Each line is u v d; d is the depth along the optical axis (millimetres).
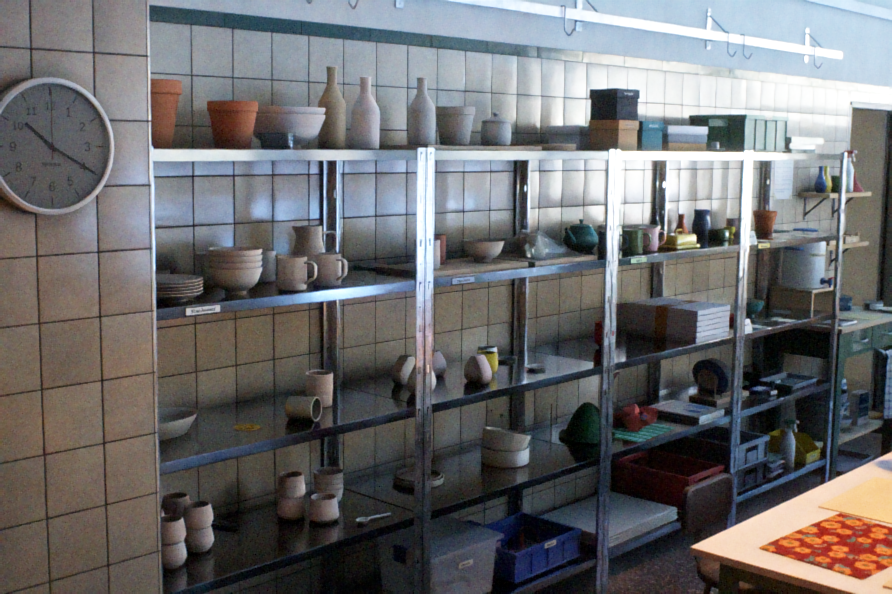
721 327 4968
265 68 3603
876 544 2862
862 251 7670
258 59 3580
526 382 3992
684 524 3530
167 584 3047
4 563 2521
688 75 5381
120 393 2696
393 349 4138
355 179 3924
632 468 5094
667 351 4633
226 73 3498
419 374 3588
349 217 3924
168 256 3413
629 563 4867
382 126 3992
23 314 2499
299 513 3590
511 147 3859
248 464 3709
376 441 4121
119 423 2702
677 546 5079
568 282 4857
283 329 3760
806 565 2727
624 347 4707
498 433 4192
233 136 3103
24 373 2514
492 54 4370
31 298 2509
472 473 4125
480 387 3901
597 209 4956
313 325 3852
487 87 4367
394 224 4080
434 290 4266
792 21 6073
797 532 2951
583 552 4466
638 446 4547
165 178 3379
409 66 4057
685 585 4624
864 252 7661
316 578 3973
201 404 3552
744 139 5027
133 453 2737
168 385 3457
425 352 3598
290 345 3788
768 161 5972
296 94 3703
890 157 7603
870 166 7581
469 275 3717
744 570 2821
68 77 2521
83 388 2624
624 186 5090
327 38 3773
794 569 2701
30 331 2515
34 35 2453
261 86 3599
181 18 3359
